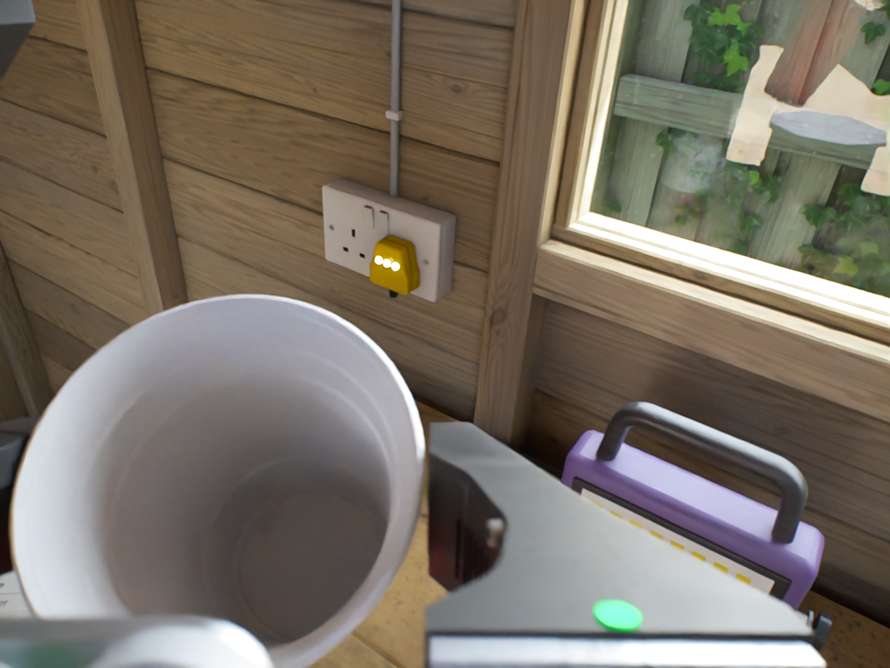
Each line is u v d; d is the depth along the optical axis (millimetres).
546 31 474
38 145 1041
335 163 705
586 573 84
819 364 469
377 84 631
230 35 710
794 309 485
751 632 72
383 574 124
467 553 120
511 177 542
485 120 583
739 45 1126
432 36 577
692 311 505
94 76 802
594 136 536
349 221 686
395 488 153
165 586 168
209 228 883
